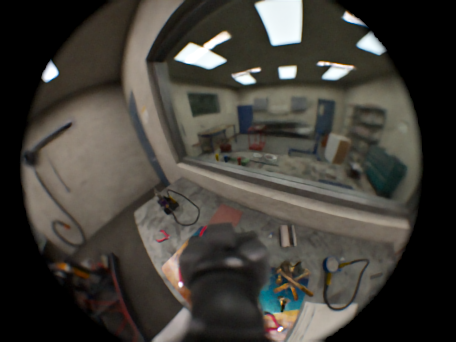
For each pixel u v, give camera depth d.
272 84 3.608
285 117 4.193
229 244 0.075
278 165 0.824
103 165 1.207
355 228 0.144
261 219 0.437
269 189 0.425
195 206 0.587
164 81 0.520
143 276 0.565
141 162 1.971
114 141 1.339
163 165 1.224
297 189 0.339
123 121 1.399
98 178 1.125
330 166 0.624
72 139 0.546
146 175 2.131
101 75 0.535
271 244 0.315
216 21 0.485
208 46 1.054
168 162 0.988
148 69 0.409
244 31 0.692
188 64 1.563
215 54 1.324
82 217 0.715
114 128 1.274
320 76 1.730
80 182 0.769
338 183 0.427
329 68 1.048
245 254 0.065
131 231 1.153
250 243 0.081
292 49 0.935
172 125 0.703
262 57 1.490
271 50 1.147
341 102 1.969
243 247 0.076
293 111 3.767
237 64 1.911
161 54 0.348
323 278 0.110
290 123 4.190
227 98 4.263
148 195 2.053
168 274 0.237
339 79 1.312
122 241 0.943
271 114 4.502
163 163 1.167
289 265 0.216
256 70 2.308
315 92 2.588
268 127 5.087
